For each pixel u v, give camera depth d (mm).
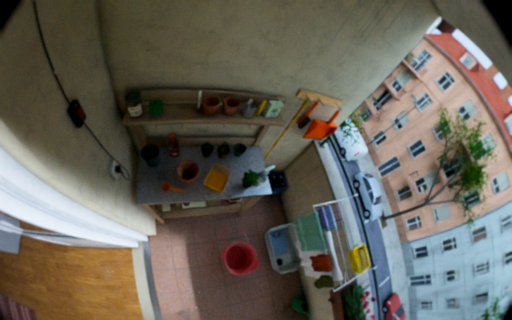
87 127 425
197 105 859
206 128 1129
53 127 247
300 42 646
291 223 1889
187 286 1444
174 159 1118
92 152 493
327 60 755
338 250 1297
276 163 1899
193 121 811
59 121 271
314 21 537
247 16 502
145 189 964
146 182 985
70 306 775
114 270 1235
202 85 798
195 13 445
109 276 1181
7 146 104
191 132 1128
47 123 219
